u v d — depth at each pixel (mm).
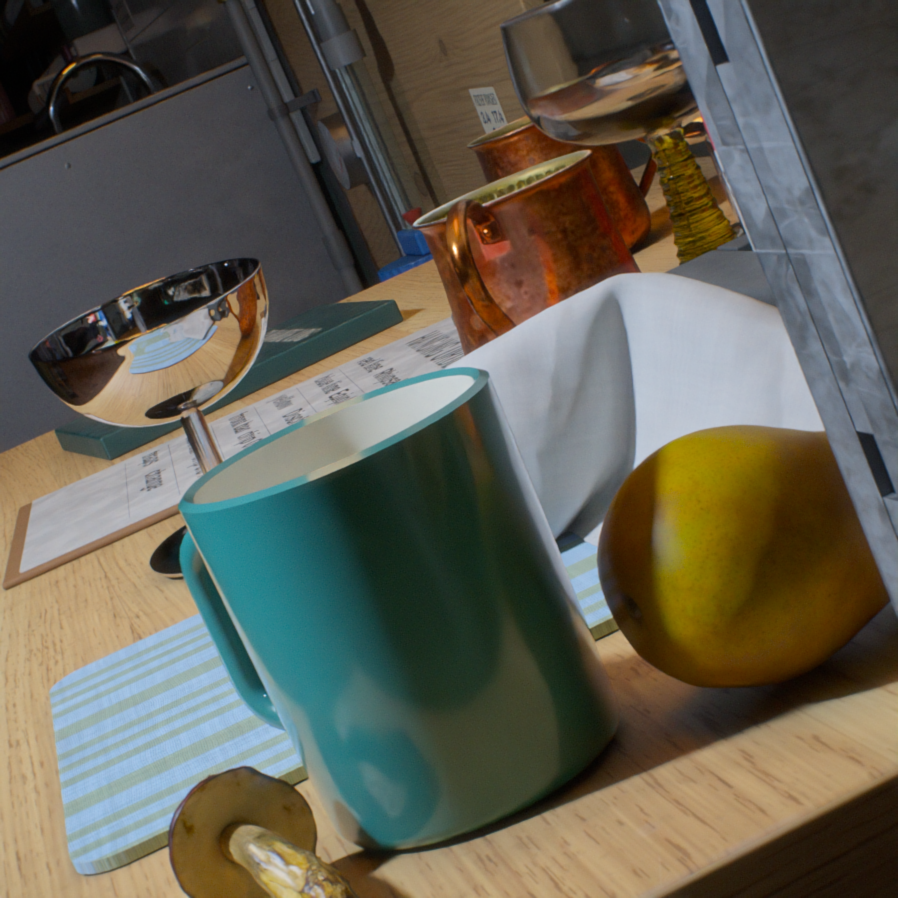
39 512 1189
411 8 2082
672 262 1157
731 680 484
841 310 329
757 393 634
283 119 2684
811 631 478
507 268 889
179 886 486
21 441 2938
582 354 675
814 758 454
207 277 926
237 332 855
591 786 489
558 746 490
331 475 467
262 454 536
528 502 497
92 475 1241
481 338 906
